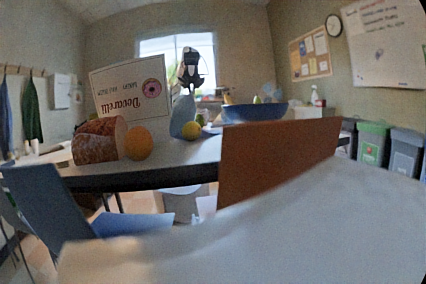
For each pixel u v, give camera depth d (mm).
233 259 73
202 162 311
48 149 631
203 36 2422
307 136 273
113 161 366
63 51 1478
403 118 499
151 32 2306
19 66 618
